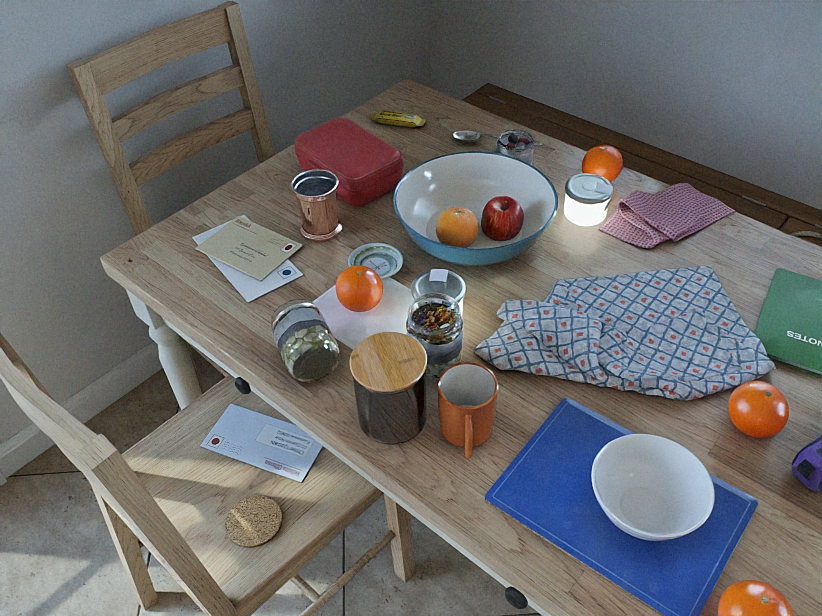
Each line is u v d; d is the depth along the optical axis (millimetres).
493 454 1070
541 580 938
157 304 1318
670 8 1889
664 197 1463
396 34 2351
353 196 1459
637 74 2050
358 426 1112
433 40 2478
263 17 1938
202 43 1716
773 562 945
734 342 1193
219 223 1461
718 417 1103
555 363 1162
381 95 1786
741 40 1815
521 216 1352
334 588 1512
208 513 1360
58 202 1738
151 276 1359
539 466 1047
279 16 1976
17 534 1851
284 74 2079
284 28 2006
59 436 929
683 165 2064
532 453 1062
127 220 1904
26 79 1557
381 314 1272
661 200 1454
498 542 976
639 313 1251
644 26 1961
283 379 1180
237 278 1343
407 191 1407
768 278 1306
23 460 1982
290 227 1446
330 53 2174
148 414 2099
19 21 1496
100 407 2102
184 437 1480
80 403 2041
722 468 1043
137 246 1420
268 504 1363
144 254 1403
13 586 1757
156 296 1322
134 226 1781
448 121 1696
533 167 1411
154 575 1766
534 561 956
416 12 2375
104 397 2097
